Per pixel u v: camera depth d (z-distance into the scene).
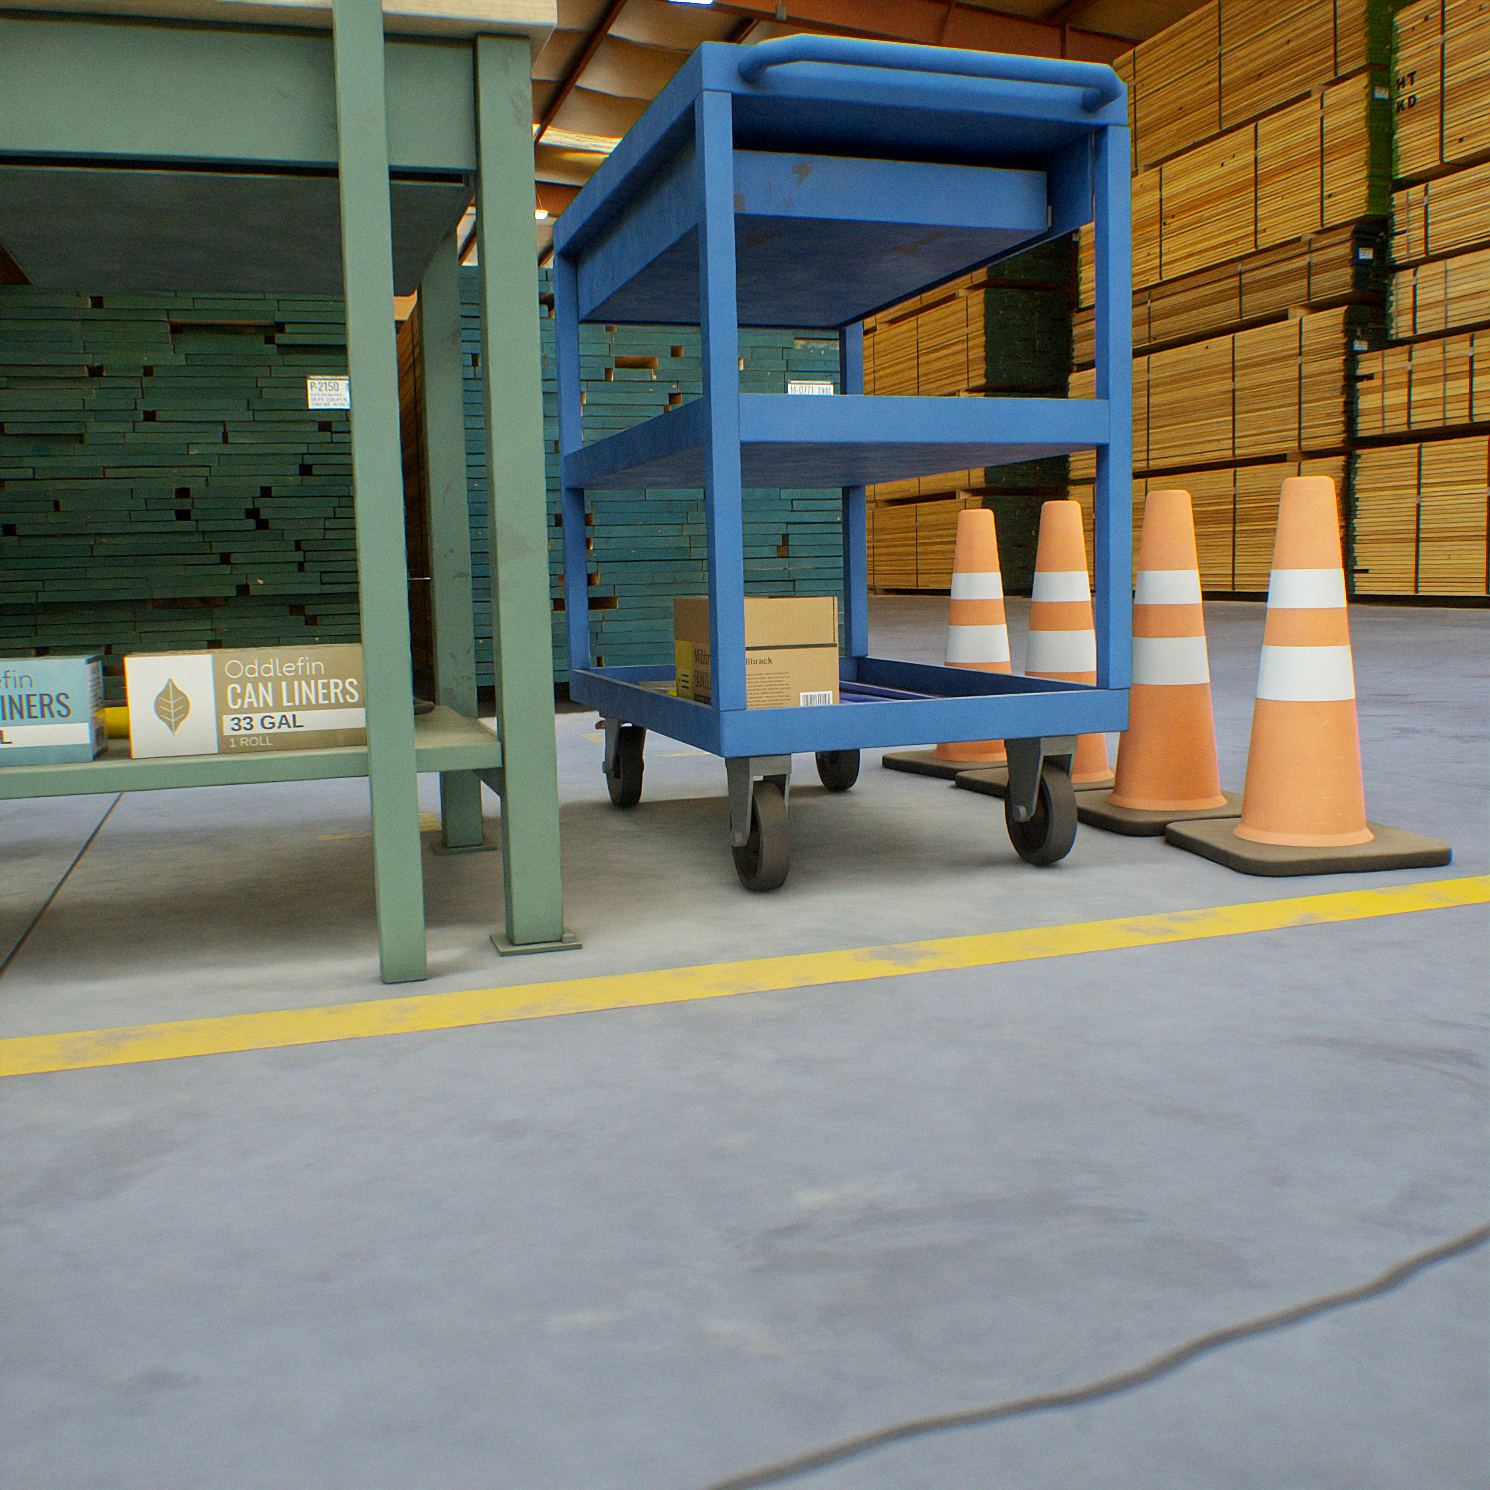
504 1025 1.195
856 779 2.387
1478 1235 0.773
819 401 1.549
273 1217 0.838
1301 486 1.740
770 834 1.614
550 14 1.315
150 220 1.459
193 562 3.320
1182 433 13.251
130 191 1.348
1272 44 11.909
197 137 1.280
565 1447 0.609
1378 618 8.610
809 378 3.924
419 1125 0.978
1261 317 12.260
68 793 1.295
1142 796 2.037
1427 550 10.156
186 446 3.309
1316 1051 1.077
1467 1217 0.795
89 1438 0.618
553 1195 0.862
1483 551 9.675
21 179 1.291
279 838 2.094
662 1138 0.947
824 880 1.723
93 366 3.256
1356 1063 1.048
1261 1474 0.575
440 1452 0.606
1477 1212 0.801
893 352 18.711
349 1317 0.721
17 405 3.185
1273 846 1.740
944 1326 0.700
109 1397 0.650
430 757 1.392
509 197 1.351
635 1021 1.198
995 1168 0.885
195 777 1.327
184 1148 0.944
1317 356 11.479
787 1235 0.803
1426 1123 0.931
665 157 1.715
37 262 1.625
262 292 1.849
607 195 1.893
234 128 1.289
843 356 2.393
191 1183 0.888
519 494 1.382
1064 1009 1.199
